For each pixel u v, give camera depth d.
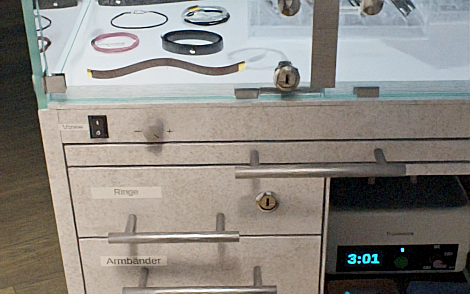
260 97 0.693
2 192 1.984
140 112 0.697
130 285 0.803
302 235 0.771
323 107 0.694
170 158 0.722
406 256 0.940
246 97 0.689
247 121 0.701
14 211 1.897
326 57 0.665
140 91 0.718
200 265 0.789
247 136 0.710
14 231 1.814
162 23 0.902
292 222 0.760
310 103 0.692
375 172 0.679
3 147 2.223
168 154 0.720
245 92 0.686
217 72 0.748
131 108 0.696
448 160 0.723
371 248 0.934
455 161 0.728
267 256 0.782
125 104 0.693
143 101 0.696
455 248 0.934
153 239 0.718
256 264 0.788
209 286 0.757
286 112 0.696
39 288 1.612
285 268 0.791
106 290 0.807
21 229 1.822
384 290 0.935
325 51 0.662
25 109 2.471
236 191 0.741
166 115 0.698
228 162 0.724
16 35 3.172
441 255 0.939
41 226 1.832
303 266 0.789
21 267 1.682
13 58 2.916
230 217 0.757
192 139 0.711
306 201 0.747
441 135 0.708
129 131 0.707
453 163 0.725
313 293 0.808
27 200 1.945
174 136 0.710
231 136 0.710
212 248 0.777
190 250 0.779
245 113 0.697
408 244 0.931
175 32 0.844
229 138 0.711
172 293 0.753
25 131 2.319
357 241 0.929
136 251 0.780
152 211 0.754
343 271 0.953
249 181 0.735
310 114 0.697
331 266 0.949
